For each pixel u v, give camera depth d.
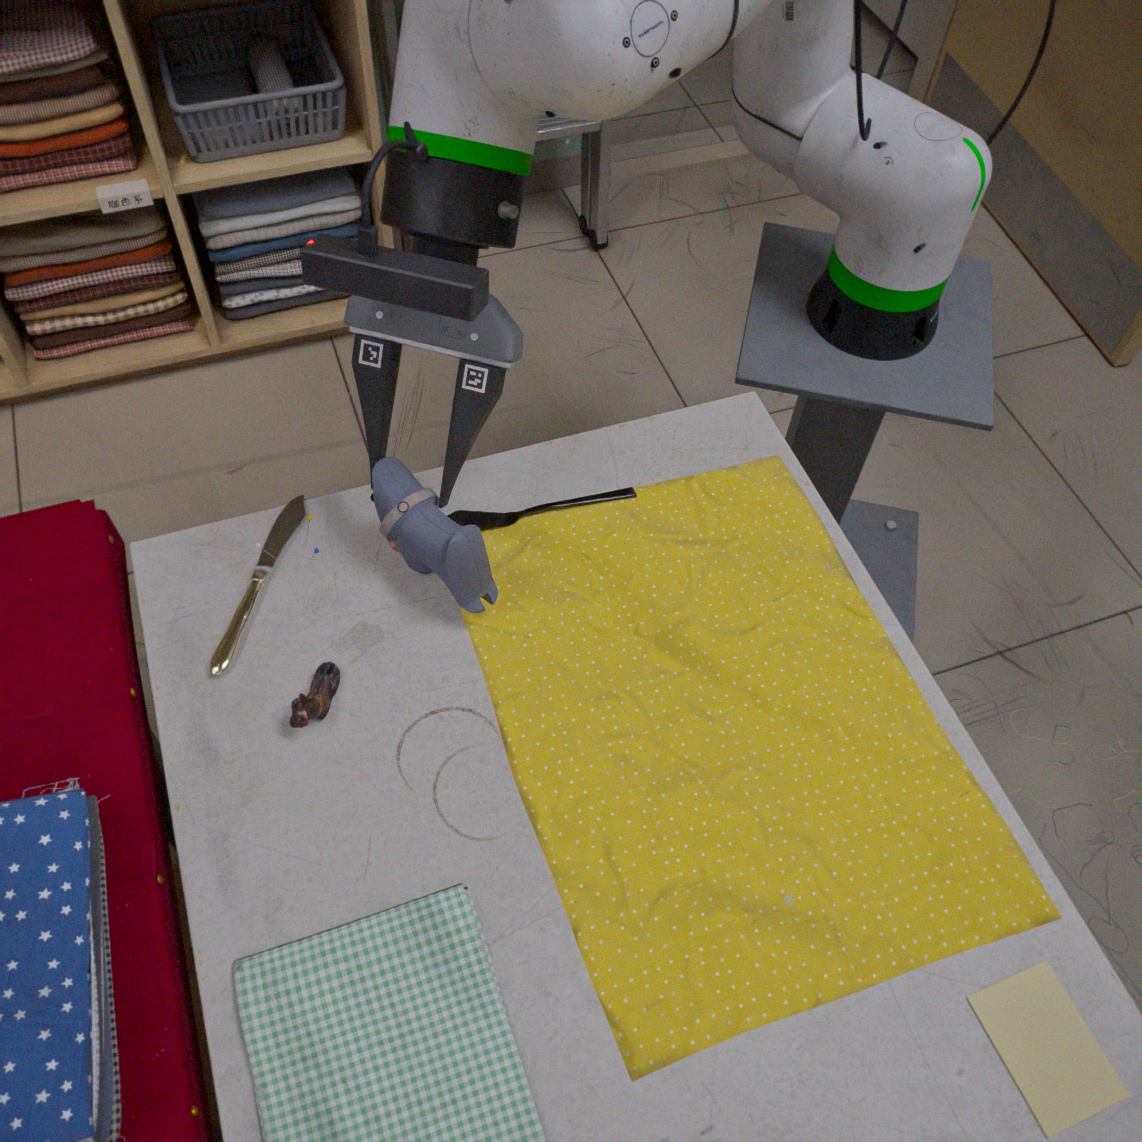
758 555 0.887
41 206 1.662
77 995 0.611
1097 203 2.080
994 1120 0.648
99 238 1.781
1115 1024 0.683
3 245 1.746
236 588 0.849
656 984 0.686
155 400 1.984
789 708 0.805
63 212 1.676
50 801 0.675
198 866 0.719
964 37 2.367
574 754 0.777
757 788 0.766
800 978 0.692
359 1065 0.647
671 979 0.688
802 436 1.394
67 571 0.848
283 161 1.752
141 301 1.913
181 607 0.837
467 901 0.709
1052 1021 0.681
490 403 0.792
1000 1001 0.687
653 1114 0.643
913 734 0.797
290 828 0.737
